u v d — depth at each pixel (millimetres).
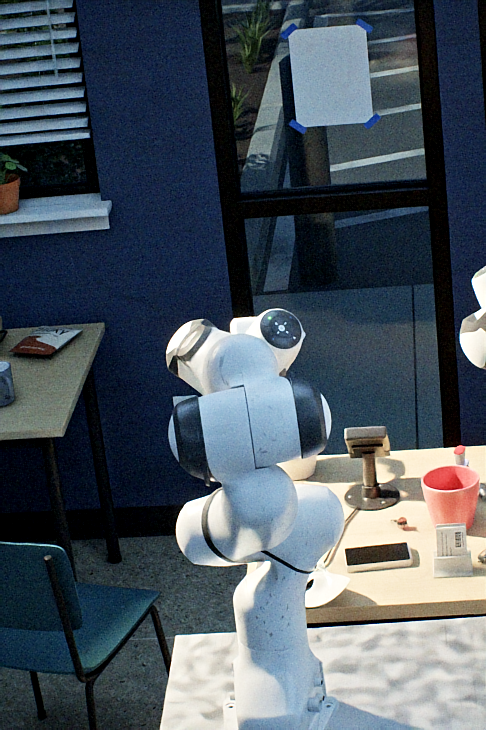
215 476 2327
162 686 4525
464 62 4655
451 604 2969
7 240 4959
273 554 2590
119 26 4685
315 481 3435
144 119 4786
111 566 5149
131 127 4798
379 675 2810
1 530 5339
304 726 2649
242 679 2672
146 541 5272
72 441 5201
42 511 5303
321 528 2579
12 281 5008
